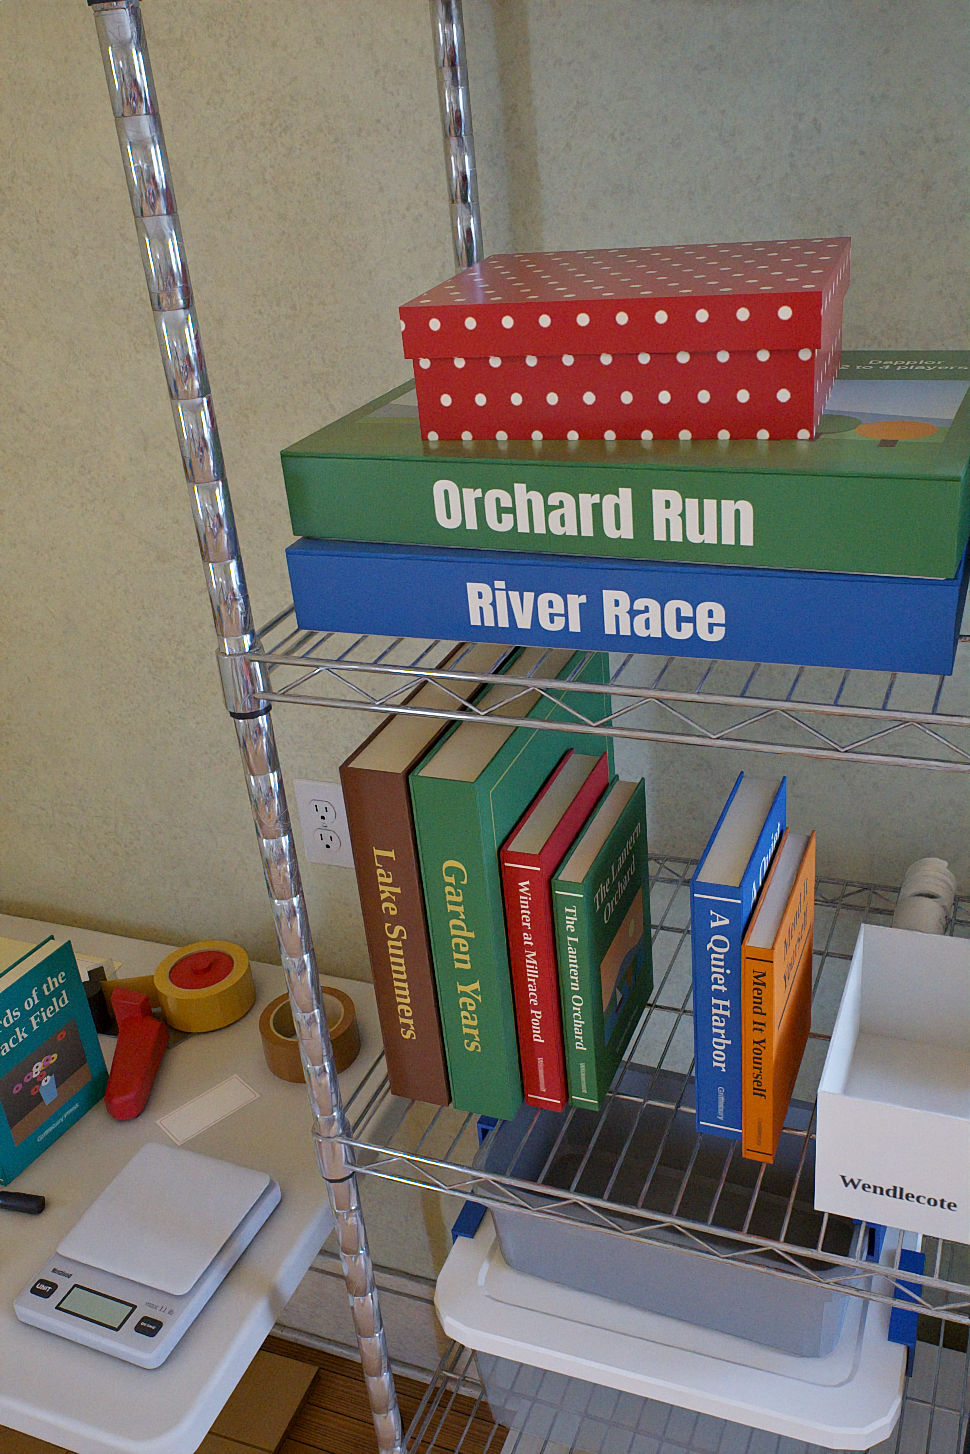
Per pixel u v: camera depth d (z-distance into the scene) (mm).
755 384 743
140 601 1513
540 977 983
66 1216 1314
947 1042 1058
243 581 839
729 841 950
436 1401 1318
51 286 1365
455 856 934
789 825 1325
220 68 1192
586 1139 1316
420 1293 1885
